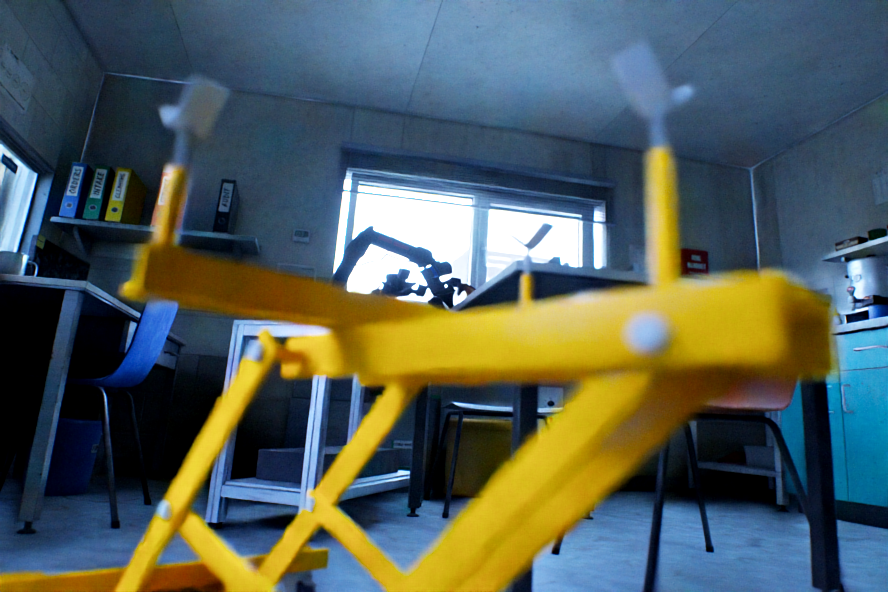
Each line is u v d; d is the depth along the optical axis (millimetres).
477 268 3537
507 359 429
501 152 3683
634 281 1230
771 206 3847
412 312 637
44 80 2610
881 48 2704
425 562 461
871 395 2304
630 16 2625
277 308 530
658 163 429
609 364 369
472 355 455
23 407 2459
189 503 660
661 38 2764
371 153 3473
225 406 632
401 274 2365
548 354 404
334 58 3066
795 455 2644
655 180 427
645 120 3528
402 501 2503
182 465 2889
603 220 3697
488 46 2906
